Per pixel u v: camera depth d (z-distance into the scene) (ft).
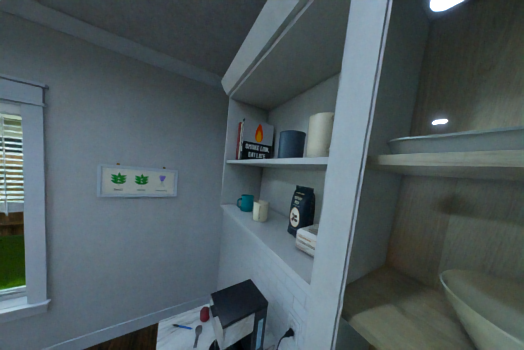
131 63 4.476
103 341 4.953
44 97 3.769
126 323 5.208
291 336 2.519
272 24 1.592
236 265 4.951
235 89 2.827
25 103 3.603
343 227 0.863
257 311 2.387
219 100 5.839
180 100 5.205
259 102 3.185
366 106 0.788
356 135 0.825
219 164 6.155
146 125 4.834
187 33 3.827
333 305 0.892
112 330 5.036
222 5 3.082
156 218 5.298
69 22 3.716
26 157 3.710
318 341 0.968
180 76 5.117
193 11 3.260
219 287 6.462
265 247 1.680
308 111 2.492
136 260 5.163
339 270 0.871
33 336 4.196
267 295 3.292
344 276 0.857
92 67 4.103
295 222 1.966
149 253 5.328
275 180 3.206
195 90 5.392
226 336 2.108
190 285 6.198
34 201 3.860
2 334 3.918
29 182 3.782
